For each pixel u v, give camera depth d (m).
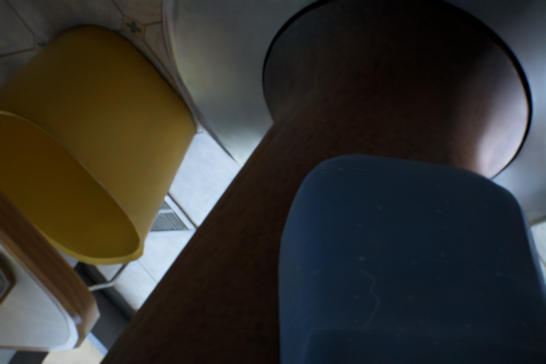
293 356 0.092
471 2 0.143
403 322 0.091
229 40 0.157
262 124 0.163
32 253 1.183
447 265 0.097
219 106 0.167
